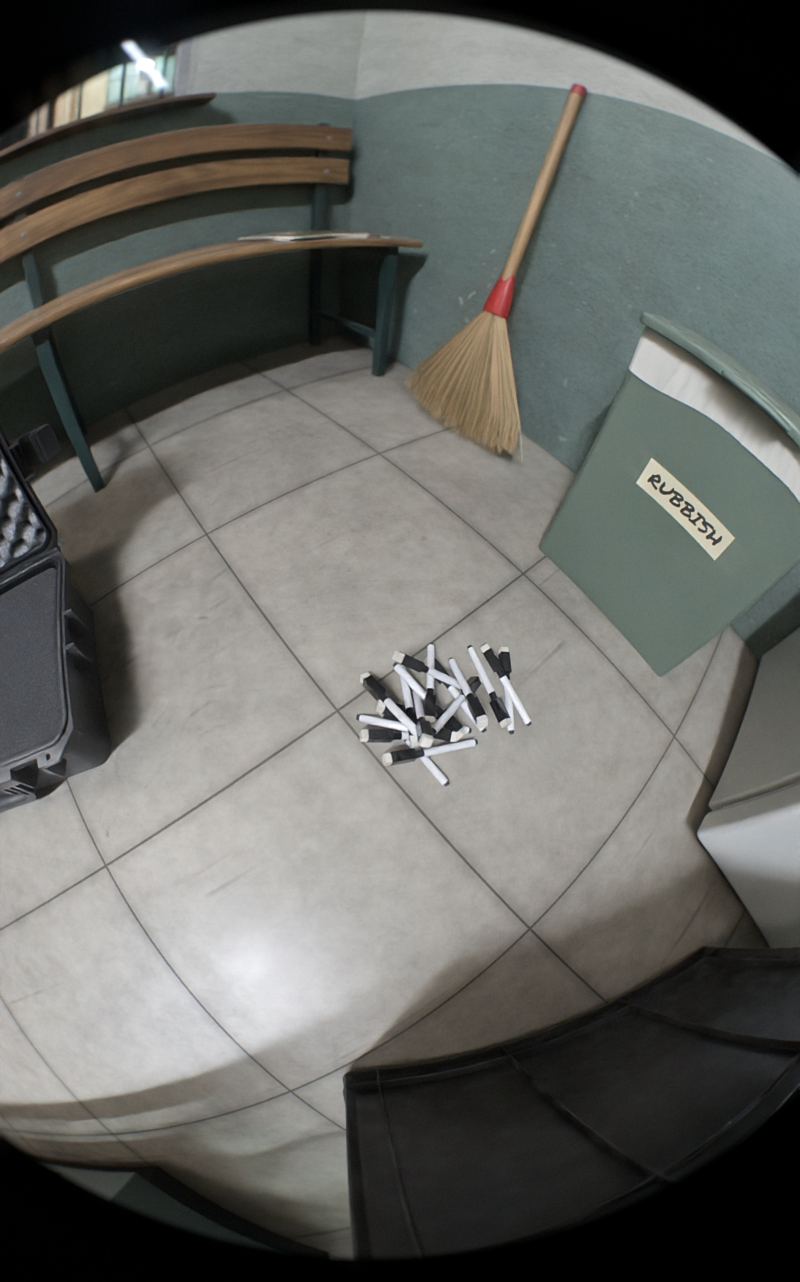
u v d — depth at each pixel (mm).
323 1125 222
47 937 311
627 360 572
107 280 461
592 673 591
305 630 590
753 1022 110
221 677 543
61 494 719
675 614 513
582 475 543
